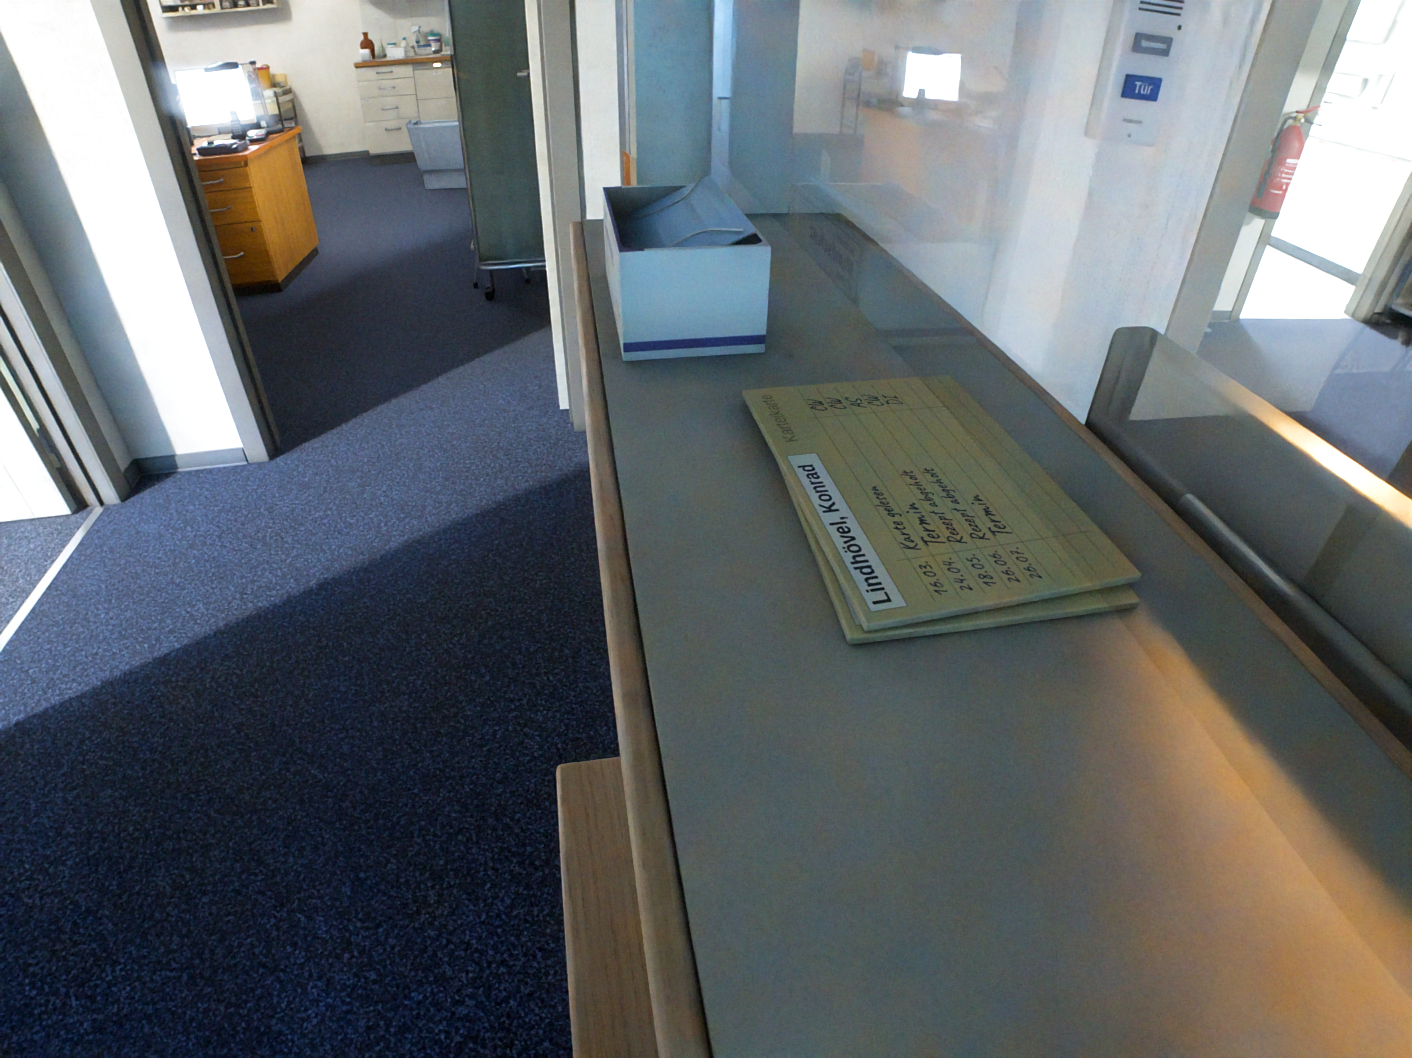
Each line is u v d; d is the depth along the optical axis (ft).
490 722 5.222
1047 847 0.785
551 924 4.075
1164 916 0.713
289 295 11.974
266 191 11.373
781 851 0.787
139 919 3.871
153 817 4.409
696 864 0.773
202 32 18.683
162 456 7.547
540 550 6.758
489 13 9.185
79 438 6.653
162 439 7.448
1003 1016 0.642
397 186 18.266
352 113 20.962
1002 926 0.714
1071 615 1.080
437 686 5.462
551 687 5.502
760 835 0.802
